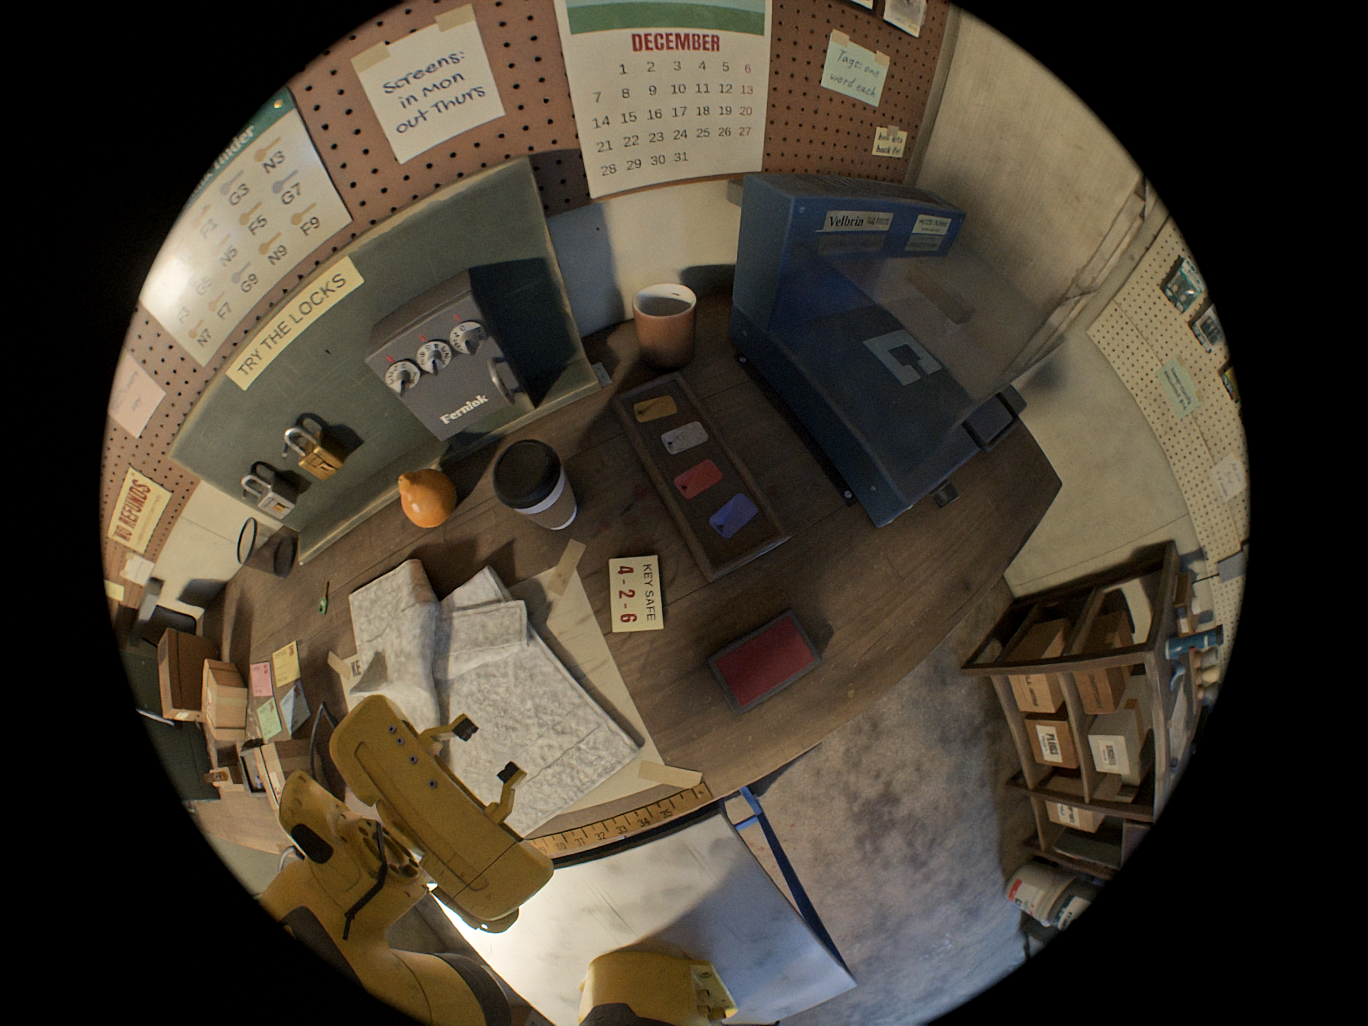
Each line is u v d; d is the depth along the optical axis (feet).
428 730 0.633
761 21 0.378
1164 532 1.161
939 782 2.879
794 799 3.061
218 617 1.011
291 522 1.120
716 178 1.065
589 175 0.874
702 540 1.186
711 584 1.148
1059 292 0.854
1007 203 0.819
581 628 1.100
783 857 1.710
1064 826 1.516
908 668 0.995
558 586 1.154
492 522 1.252
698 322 1.633
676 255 1.441
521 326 1.174
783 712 0.976
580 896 0.724
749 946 0.598
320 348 0.714
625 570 1.161
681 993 0.390
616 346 1.580
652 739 0.958
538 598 1.140
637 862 0.800
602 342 1.596
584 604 1.131
